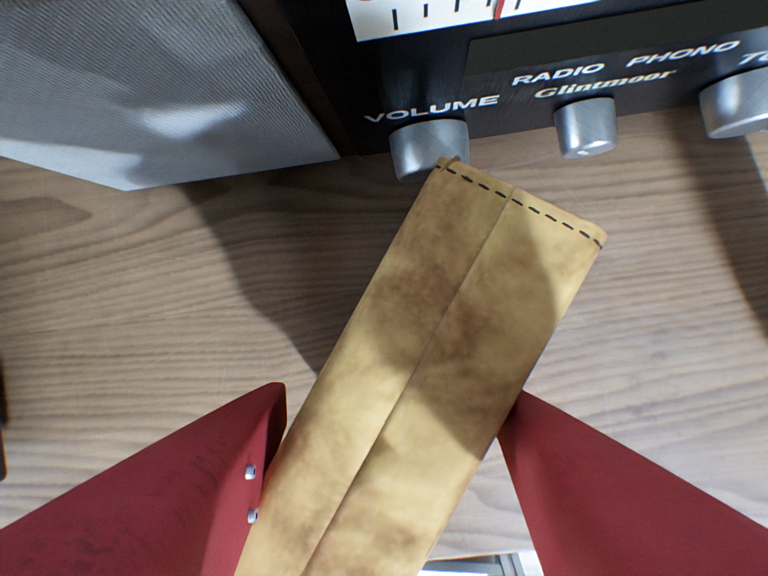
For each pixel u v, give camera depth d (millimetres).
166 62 133
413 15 126
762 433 269
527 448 101
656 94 221
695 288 270
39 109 151
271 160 241
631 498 76
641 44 163
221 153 219
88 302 292
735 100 207
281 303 285
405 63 154
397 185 280
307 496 105
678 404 271
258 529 105
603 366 274
